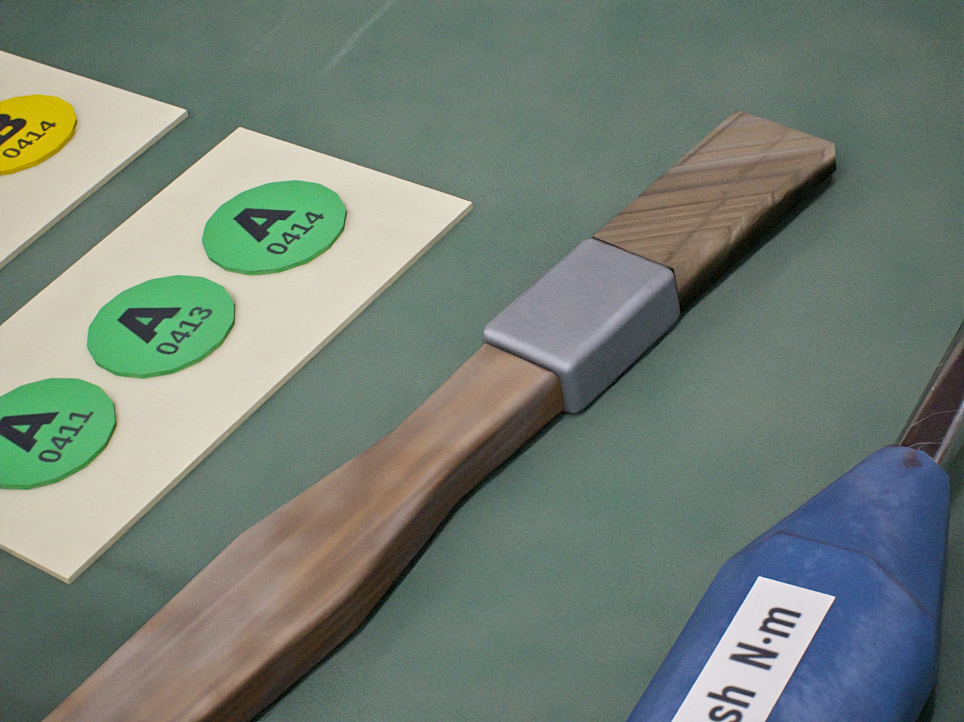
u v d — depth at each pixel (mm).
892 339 384
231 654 339
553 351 377
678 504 363
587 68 461
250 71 481
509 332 383
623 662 339
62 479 389
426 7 489
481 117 454
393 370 399
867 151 425
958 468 358
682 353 390
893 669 299
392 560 355
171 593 366
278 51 485
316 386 399
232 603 347
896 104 435
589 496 367
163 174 457
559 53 467
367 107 463
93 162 462
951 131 426
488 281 414
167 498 383
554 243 419
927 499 324
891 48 450
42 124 474
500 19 481
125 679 338
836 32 457
